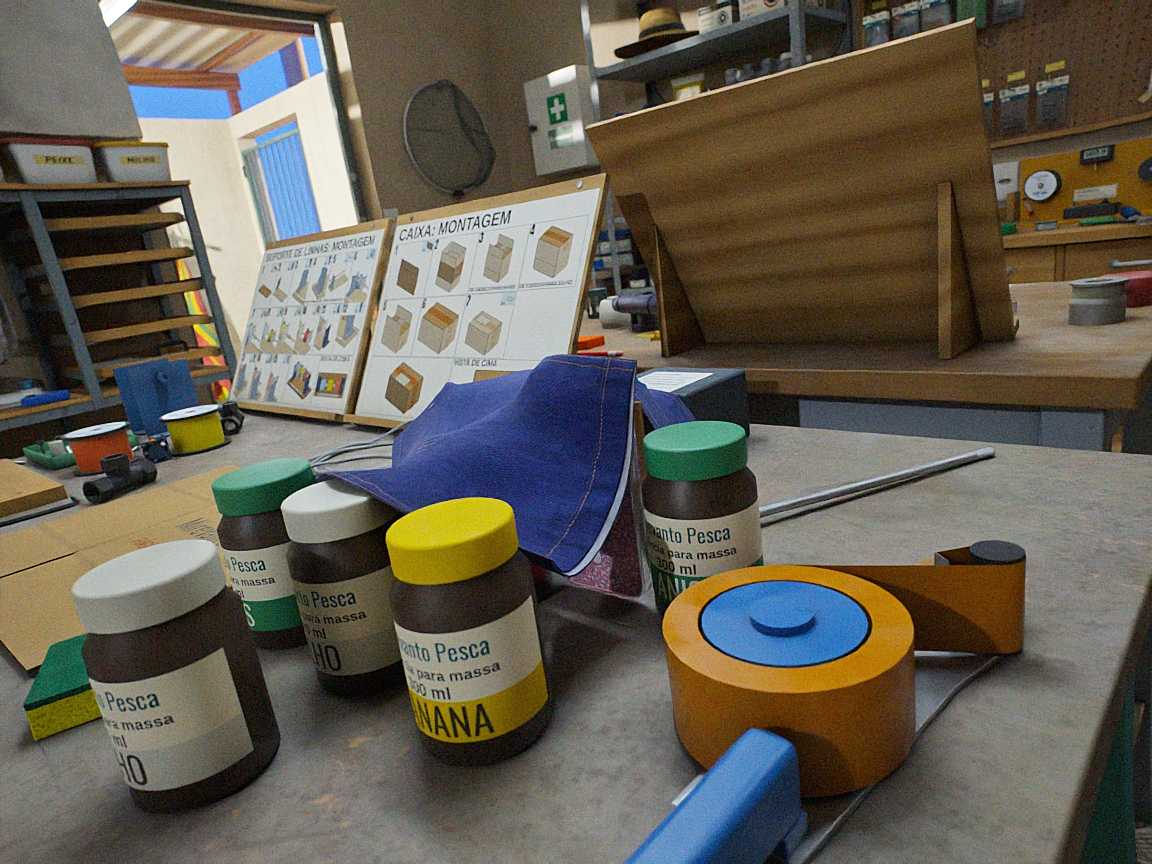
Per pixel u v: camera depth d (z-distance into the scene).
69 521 0.810
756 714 0.292
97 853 0.333
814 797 0.298
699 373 0.777
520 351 0.897
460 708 0.337
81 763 0.397
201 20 4.290
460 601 0.326
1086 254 1.959
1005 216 2.493
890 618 0.324
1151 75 2.179
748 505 0.416
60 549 0.721
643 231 0.961
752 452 0.739
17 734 0.434
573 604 0.486
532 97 3.548
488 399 0.628
